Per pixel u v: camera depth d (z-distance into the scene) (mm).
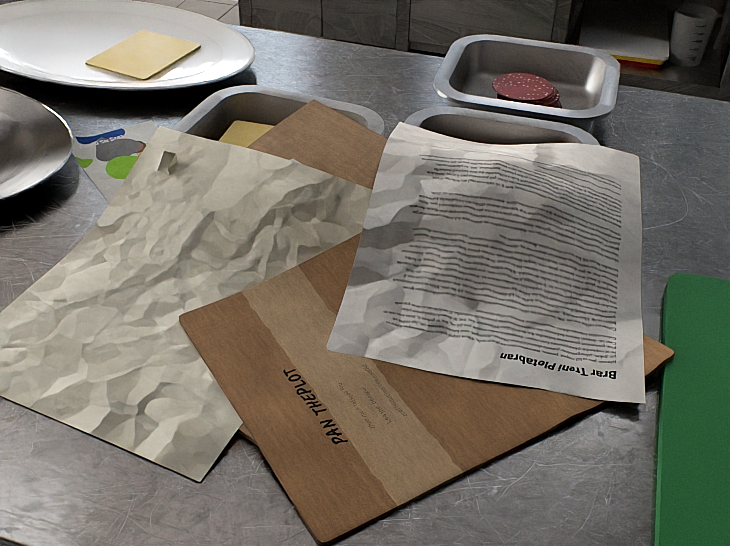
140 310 627
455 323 615
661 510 490
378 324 614
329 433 538
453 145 730
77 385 573
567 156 729
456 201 666
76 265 667
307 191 682
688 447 526
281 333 606
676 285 648
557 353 599
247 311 623
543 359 593
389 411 555
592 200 684
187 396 562
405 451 531
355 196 682
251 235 668
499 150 728
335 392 563
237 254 661
